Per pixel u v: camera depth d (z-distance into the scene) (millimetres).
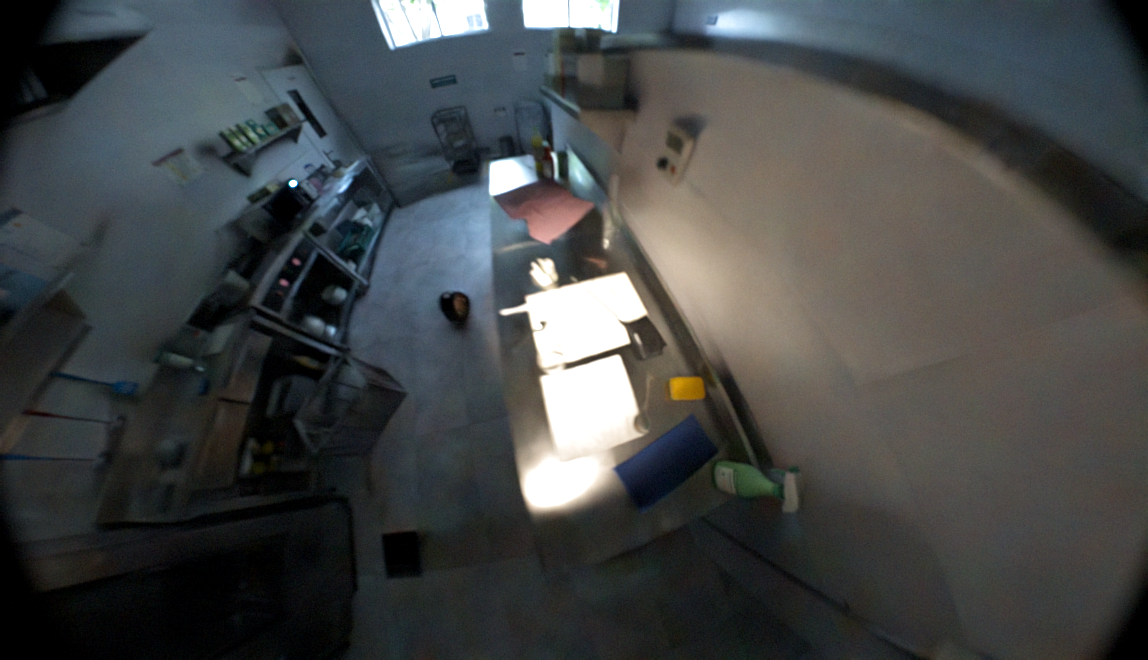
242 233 894
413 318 1676
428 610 702
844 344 270
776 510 441
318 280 1440
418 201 2673
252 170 912
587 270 850
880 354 215
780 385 418
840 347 277
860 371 247
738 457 518
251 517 452
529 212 1010
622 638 704
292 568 461
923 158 115
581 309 757
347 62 1416
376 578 738
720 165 421
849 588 219
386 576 757
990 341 90
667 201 665
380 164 2686
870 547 202
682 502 470
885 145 145
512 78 2405
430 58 1817
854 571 219
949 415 129
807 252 303
